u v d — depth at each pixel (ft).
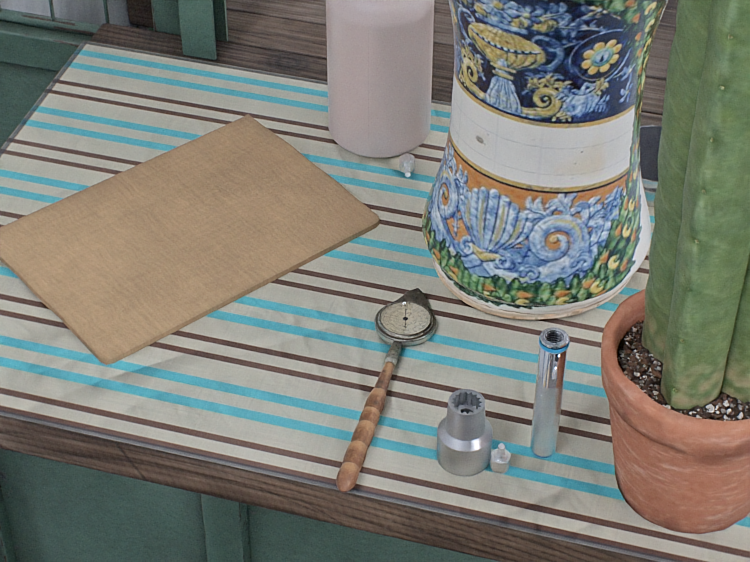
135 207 3.540
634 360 2.789
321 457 3.025
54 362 3.208
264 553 5.440
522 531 2.904
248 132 3.743
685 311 2.571
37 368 3.196
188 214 3.523
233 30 4.093
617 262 3.230
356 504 2.979
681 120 2.481
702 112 2.353
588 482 2.981
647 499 2.862
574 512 2.928
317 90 3.894
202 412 3.109
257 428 3.079
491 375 3.184
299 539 5.340
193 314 3.291
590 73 2.926
